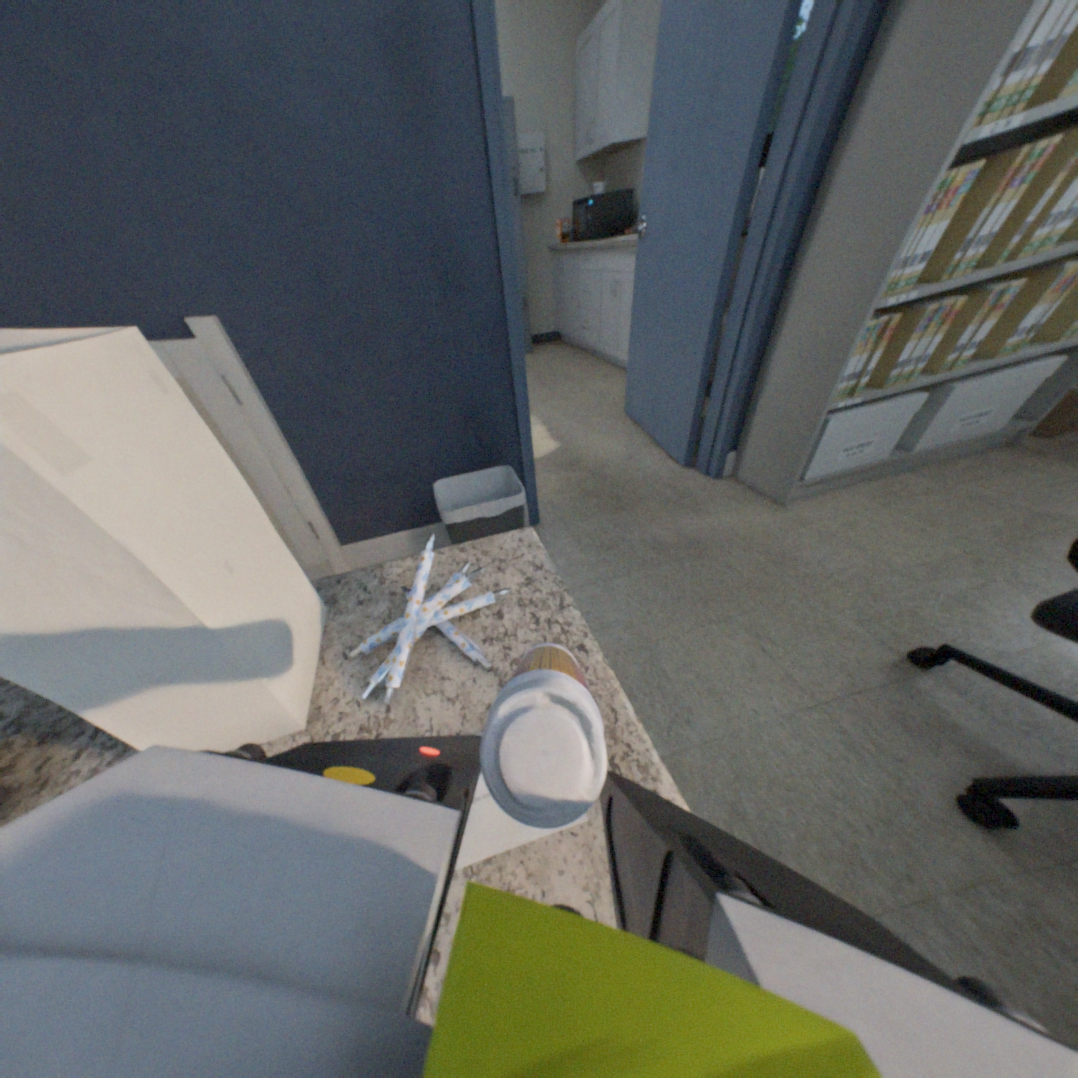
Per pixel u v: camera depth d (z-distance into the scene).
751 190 1.412
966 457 1.849
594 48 3.412
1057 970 0.721
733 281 2.581
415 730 0.278
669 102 1.766
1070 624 0.680
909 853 0.810
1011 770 0.910
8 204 0.942
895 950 0.059
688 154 1.665
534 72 3.661
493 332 1.285
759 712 1.020
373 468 1.431
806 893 0.066
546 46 3.614
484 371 1.346
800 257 1.416
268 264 1.059
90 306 1.036
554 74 3.702
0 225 0.954
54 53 0.868
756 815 0.857
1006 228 1.291
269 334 1.136
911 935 0.736
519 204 3.738
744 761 0.935
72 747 0.303
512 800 0.084
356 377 1.251
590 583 1.444
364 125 0.979
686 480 1.951
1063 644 1.125
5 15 0.847
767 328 1.561
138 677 0.227
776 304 1.516
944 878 0.786
